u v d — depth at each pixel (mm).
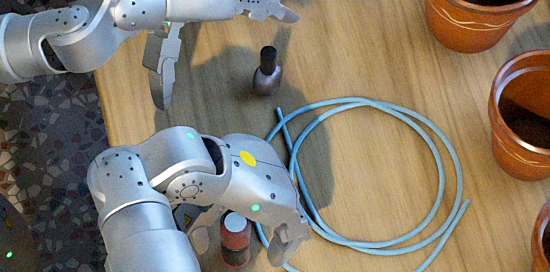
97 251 2036
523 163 1176
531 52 1175
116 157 950
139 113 1257
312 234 1197
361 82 1281
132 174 940
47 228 2053
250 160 1017
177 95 1268
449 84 1282
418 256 1189
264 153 1044
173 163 944
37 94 2175
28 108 2161
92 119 2154
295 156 1238
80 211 2069
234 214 1122
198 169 955
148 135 1245
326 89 1276
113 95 1266
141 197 927
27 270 1446
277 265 1107
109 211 927
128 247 897
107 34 1089
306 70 1286
